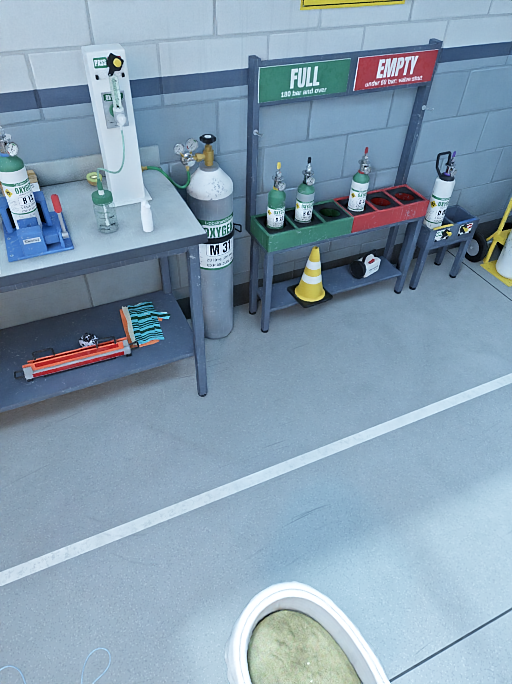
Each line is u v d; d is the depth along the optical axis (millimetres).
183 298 2593
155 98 1883
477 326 2728
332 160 2417
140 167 1756
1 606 1638
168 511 1895
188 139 1897
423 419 2250
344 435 2174
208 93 1954
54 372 2014
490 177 2986
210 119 2027
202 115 2002
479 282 3026
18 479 1976
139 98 1859
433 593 1704
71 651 1549
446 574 1752
